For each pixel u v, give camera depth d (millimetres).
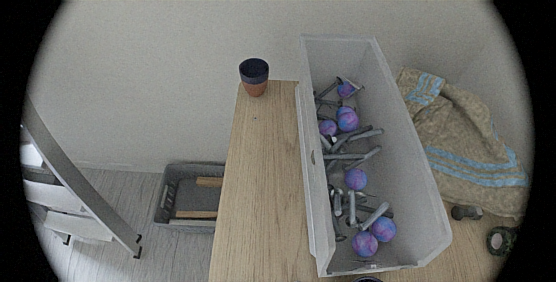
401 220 302
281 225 342
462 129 414
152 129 876
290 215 350
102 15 463
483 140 392
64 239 948
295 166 394
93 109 769
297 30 506
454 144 414
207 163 1129
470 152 404
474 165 392
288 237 333
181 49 555
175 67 606
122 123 844
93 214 717
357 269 276
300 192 370
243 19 486
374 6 446
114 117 811
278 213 351
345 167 377
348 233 331
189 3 453
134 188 1181
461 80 589
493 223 342
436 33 485
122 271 962
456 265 310
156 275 966
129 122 837
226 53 565
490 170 370
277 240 331
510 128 427
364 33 503
